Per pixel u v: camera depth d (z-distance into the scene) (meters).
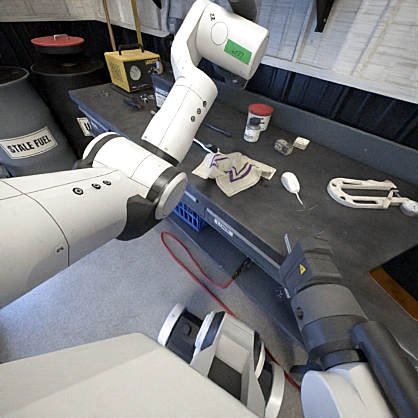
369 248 0.472
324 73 0.684
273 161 0.704
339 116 0.735
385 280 0.396
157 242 1.408
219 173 0.592
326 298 0.250
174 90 0.276
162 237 1.425
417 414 0.151
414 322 0.366
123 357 0.056
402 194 0.615
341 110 0.717
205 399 0.053
